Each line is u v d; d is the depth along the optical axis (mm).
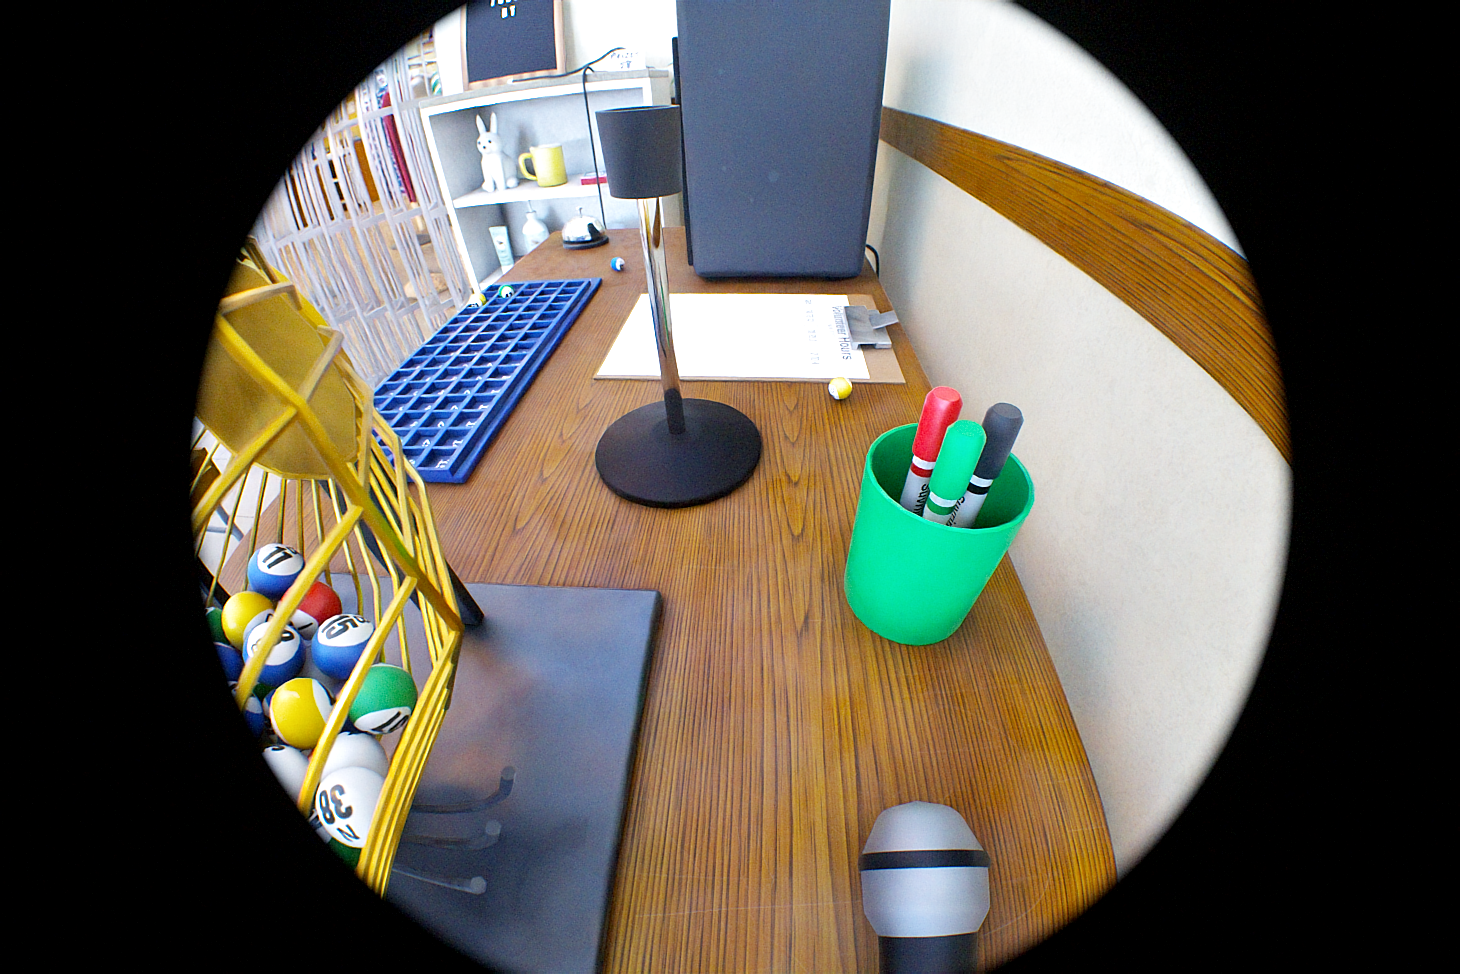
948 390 214
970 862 152
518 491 367
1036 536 371
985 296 461
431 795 199
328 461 67
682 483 353
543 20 1027
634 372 491
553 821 194
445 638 116
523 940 158
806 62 488
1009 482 238
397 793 89
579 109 1207
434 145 1046
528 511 351
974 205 475
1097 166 277
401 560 83
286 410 59
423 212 1306
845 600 291
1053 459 350
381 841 81
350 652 135
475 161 1227
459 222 1188
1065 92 295
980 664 257
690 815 207
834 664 261
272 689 130
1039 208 345
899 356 514
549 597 281
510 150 1277
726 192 590
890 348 521
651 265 291
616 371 493
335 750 115
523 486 371
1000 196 406
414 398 442
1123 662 263
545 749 217
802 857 193
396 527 155
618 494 361
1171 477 233
